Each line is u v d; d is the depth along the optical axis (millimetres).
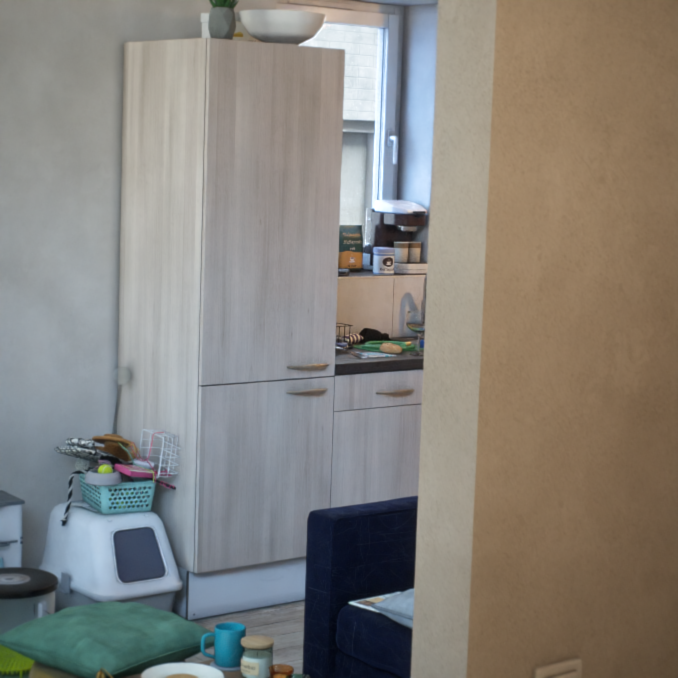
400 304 7049
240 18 5985
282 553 6068
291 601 6190
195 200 5732
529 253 1908
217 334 5776
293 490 6066
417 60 7266
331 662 4677
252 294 5850
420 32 7242
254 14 5877
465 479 1909
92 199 6073
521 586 1963
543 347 1940
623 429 2045
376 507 4779
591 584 2041
